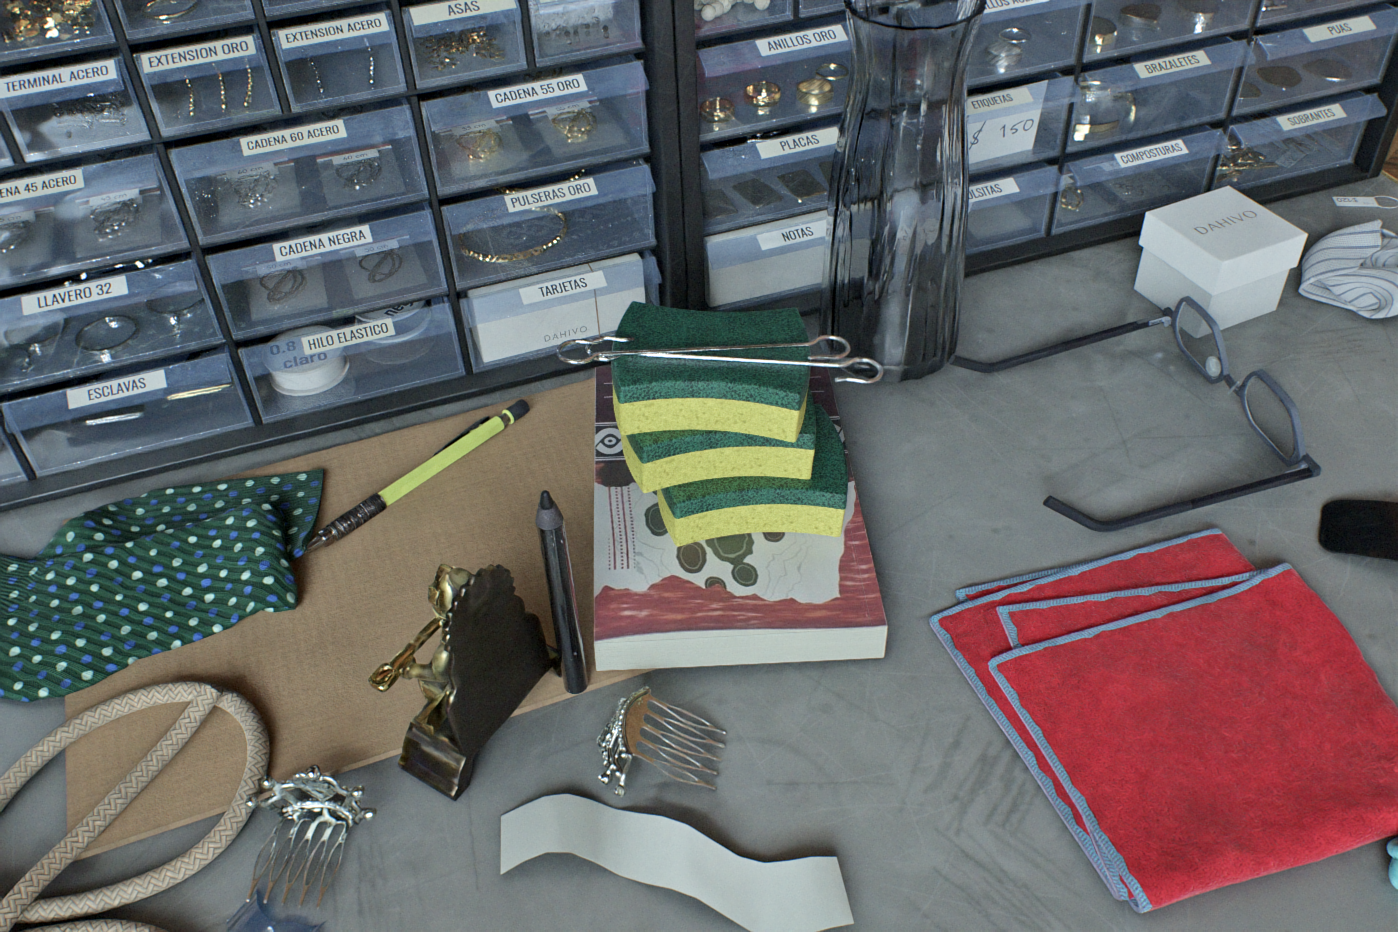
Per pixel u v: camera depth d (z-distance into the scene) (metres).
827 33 0.648
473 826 0.505
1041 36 0.747
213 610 0.586
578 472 0.656
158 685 0.551
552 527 0.478
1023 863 0.483
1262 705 0.522
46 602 0.592
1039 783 0.506
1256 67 0.836
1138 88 0.821
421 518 0.635
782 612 0.551
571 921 0.473
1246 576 0.575
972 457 0.657
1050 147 0.768
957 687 0.546
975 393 0.696
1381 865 0.476
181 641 0.576
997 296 0.764
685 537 0.578
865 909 0.472
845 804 0.506
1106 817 0.486
